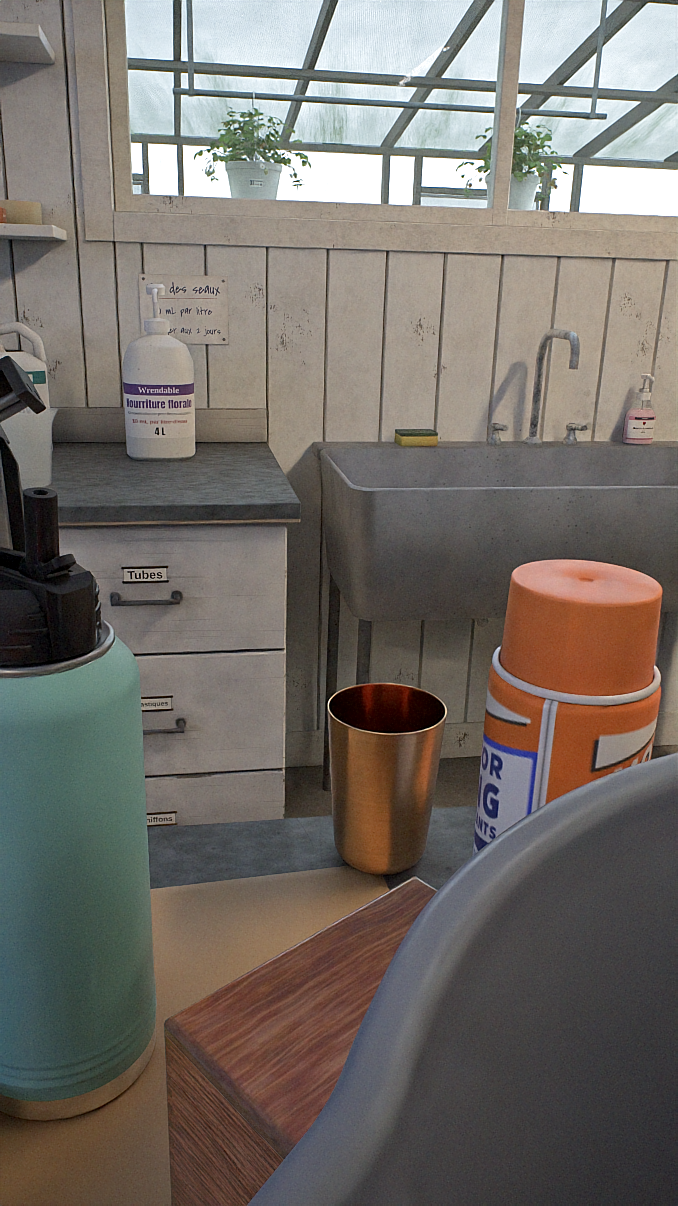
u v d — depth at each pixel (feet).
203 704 5.831
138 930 1.428
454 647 8.278
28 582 1.215
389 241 7.003
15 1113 1.423
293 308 7.078
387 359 7.324
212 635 5.686
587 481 7.573
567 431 7.610
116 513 5.237
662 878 0.689
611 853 0.650
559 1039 0.635
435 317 7.275
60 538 5.334
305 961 1.273
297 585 7.838
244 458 6.658
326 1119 0.396
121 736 1.300
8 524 1.398
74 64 6.311
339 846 2.042
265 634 5.740
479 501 5.942
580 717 1.377
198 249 6.829
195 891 1.977
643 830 0.670
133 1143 1.401
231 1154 1.103
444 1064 0.478
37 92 6.331
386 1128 0.400
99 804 1.291
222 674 5.783
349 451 7.185
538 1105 0.624
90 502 5.272
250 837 2.174
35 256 6.668
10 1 6.132
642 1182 0.755
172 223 6.718
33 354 6.887
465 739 8.592
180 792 6.014
